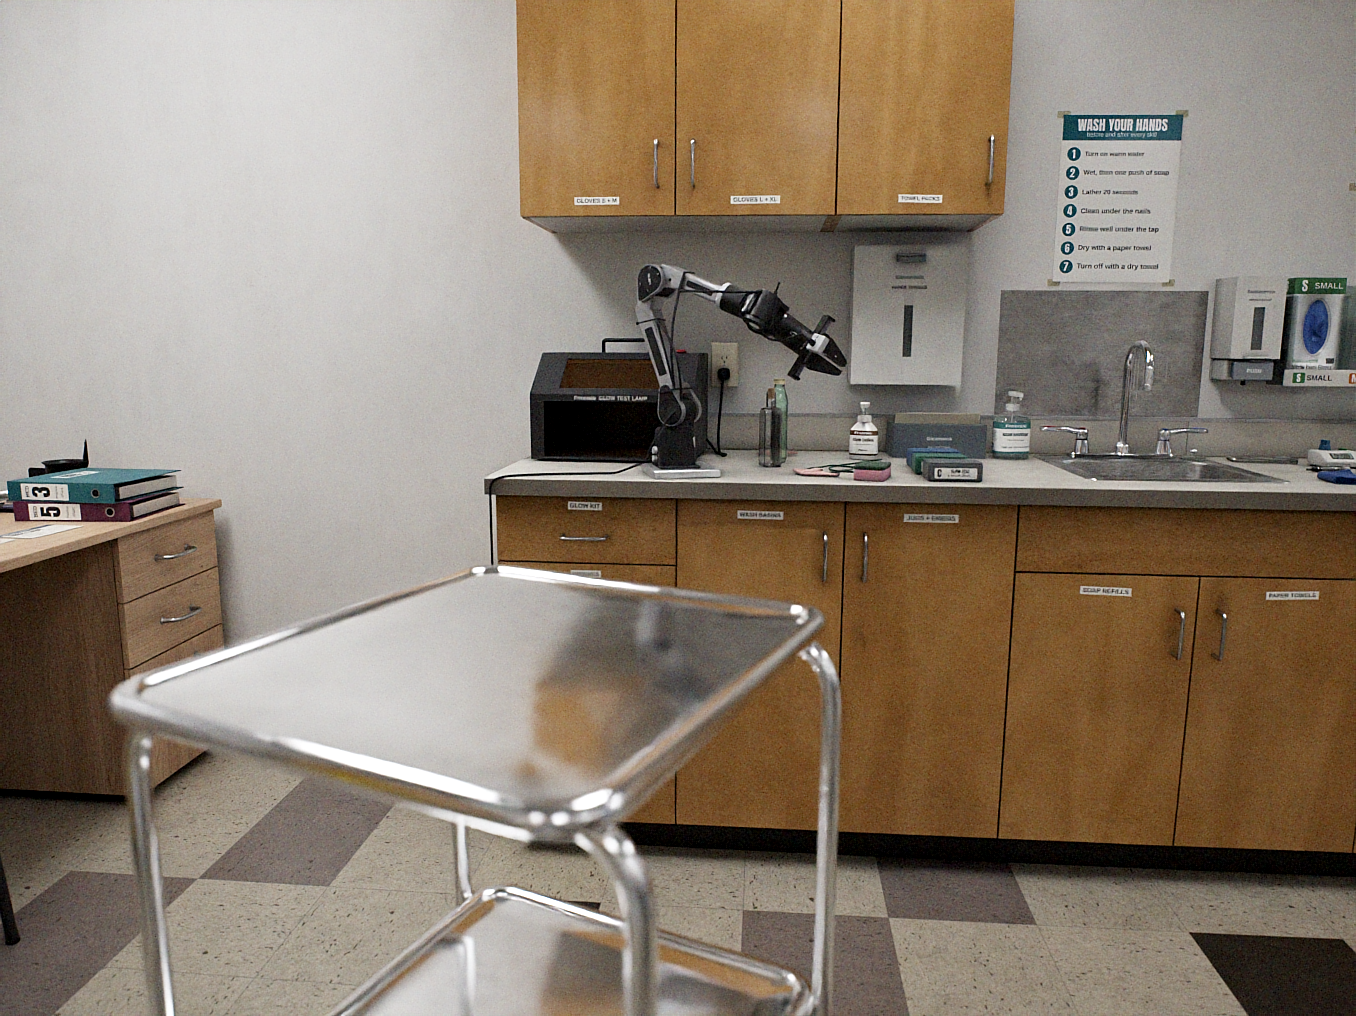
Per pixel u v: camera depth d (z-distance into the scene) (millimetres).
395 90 2500
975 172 2101
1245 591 1938
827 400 2536
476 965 1108
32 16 2549
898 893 2037
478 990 1065
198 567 2612
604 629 948
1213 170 2362
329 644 895
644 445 2540
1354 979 1754
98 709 2358
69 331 2685
